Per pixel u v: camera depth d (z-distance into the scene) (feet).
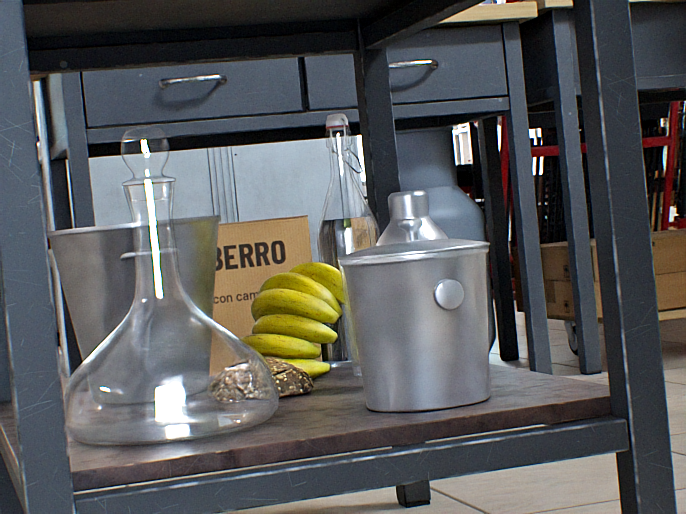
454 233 10.892
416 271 4.559
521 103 10.910
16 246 3.924
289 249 10.346
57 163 11.550
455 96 10.769
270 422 4.716
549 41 11.048
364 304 4.656
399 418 4.512
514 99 10.895
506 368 5.591
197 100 10.238
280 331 5.942
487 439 4.318
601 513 6.205
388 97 6.696
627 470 4.477
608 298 4.481
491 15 10.706
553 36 10.971
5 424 5.388
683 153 20.903
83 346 5.716
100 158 15.300
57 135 11.056
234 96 10.311
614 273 4.425
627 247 4.424
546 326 10.958
